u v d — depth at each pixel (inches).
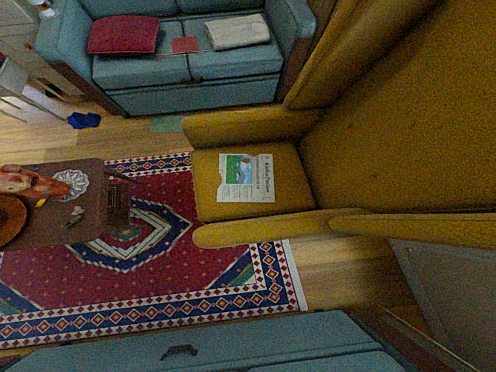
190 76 40.50
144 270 40.02
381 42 16.33
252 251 40.96
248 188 27.99
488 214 8.51
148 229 43.09
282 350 26.25
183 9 42.92
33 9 34.74
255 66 39.25
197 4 42.01
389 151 17.99
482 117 11.65
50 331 36.47
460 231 8.81
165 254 41.09
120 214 38.71
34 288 39.21
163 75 38.76
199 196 28.06
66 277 39.84
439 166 14.16
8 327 36.84
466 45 11.92
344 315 32.91
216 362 25.60
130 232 42.93
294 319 33.36
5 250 25.45
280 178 28.90
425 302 35.35
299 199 27.54
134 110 49.58
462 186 13.14
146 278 39.47
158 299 38.05
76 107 56.85
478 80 11.63
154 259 40.77
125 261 40.74
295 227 19.91
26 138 53.16
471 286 27.68
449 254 27.09
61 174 29.37
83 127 54.14
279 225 20.04
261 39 37.83
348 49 16.28
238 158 29.82
